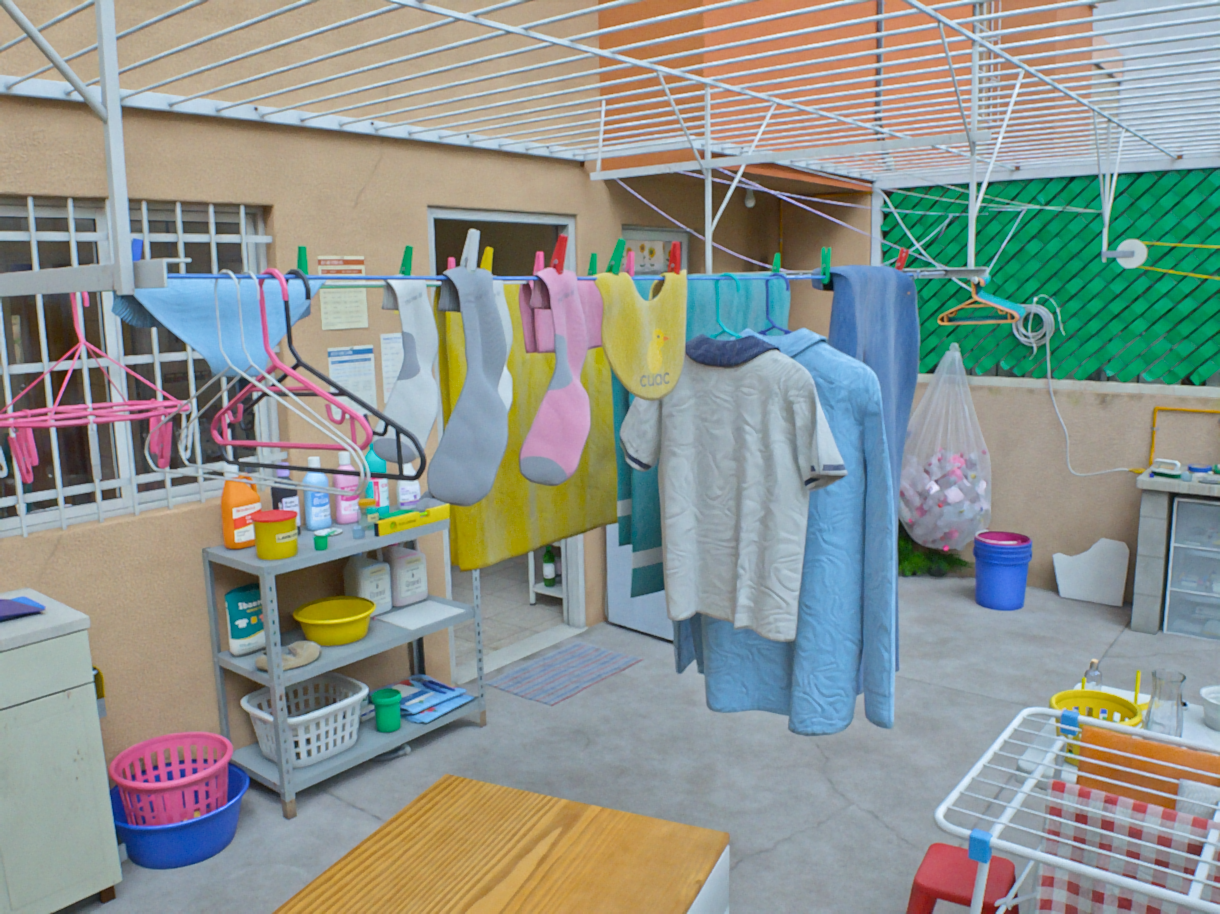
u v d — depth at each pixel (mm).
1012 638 4831
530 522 2341
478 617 3916
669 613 1868
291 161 3542
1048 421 5460
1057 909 1653
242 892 2874
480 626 3929
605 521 2572
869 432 1816
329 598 3733
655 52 4604
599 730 3941
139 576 3231
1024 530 5631
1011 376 6280
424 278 1209
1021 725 3873
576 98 4713
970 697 4156
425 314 1629
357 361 3851
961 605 5351
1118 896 1579
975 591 5389
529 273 7775
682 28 4493
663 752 3741
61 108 2899
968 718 3955
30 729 2563
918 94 3283
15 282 1060
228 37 3300
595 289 1950
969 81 7113
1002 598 5224
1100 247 5179
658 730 3930
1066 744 1869
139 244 1241
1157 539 4740
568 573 5120
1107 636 4812
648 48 4626
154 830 2901
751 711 4086
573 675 4507
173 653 3348
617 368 1506
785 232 6322
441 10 2147
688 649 2173
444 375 2153
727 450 1782
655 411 1872
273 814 3322
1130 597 5310
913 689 4259
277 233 3526
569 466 1412
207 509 3407
